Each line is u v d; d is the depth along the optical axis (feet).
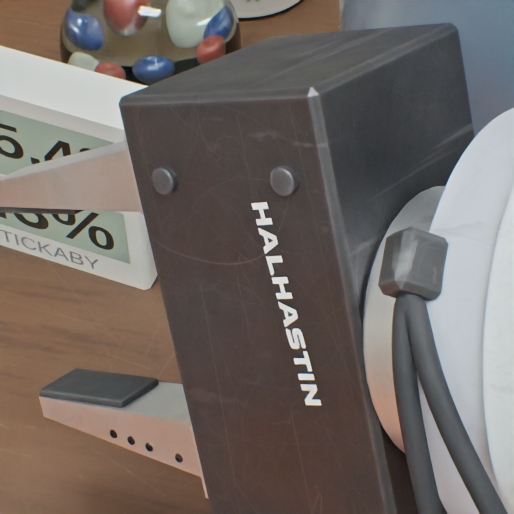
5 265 1.680
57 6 1.963
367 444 0.955
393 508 0.967
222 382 1.020
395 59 0.949
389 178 0.948
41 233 1.643
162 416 1.176
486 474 0.798
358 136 0.917
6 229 1.668
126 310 1.638
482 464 0.801
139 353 1.600
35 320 1.630
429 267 0.824
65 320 1.630
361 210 0.922
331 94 0.891
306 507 1.013
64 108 1.456
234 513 1.063
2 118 1.498
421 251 0.823
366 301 0.924
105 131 1.450
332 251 0.913
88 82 1.479
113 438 1.226
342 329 0.932
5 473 1.506
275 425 1.002
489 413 0.796
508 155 0.852
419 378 0.812
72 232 1.617
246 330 0.986
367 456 0.959
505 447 0.796
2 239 1.689
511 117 0.898
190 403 1.049
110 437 1.228
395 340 0.823
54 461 1.514
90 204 1.135
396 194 0.955
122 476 1.502
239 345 0.996
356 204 0.918
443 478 0.851
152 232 1.009
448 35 1.002
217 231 0.969
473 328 0.810
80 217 1.587
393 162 0.951
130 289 1.657
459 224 0.835
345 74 0.909
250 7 1.917
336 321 0.932
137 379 1.250
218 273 0.983
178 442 1.171
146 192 0.998
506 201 0.825
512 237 0.798
